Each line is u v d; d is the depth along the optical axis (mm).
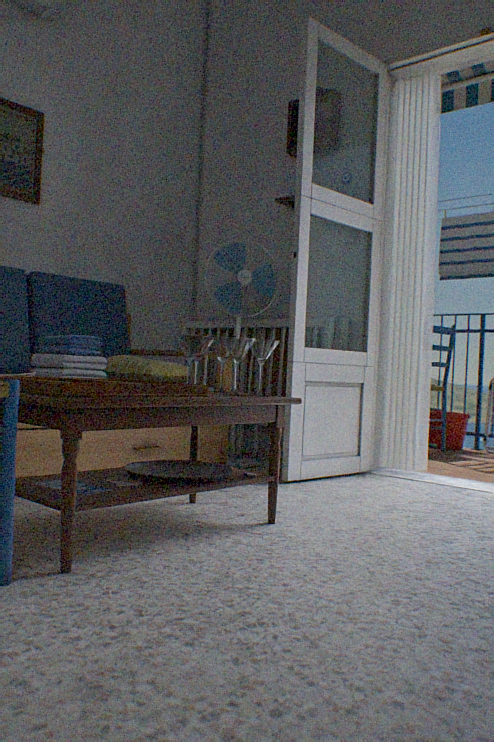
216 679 1007
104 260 3594
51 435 2347
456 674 1059
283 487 2724
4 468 1373
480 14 2895
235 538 1865
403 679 1034
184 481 1852
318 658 1099
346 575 1566
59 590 1368
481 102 3845
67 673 1002
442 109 4015
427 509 2399
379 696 975
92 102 3490
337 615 1302
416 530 2060
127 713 894
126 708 907
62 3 3321
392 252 3294
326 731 872
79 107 3429
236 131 3922
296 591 1435
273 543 1829
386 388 3298
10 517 1381
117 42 3598
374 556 1742
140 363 2879
